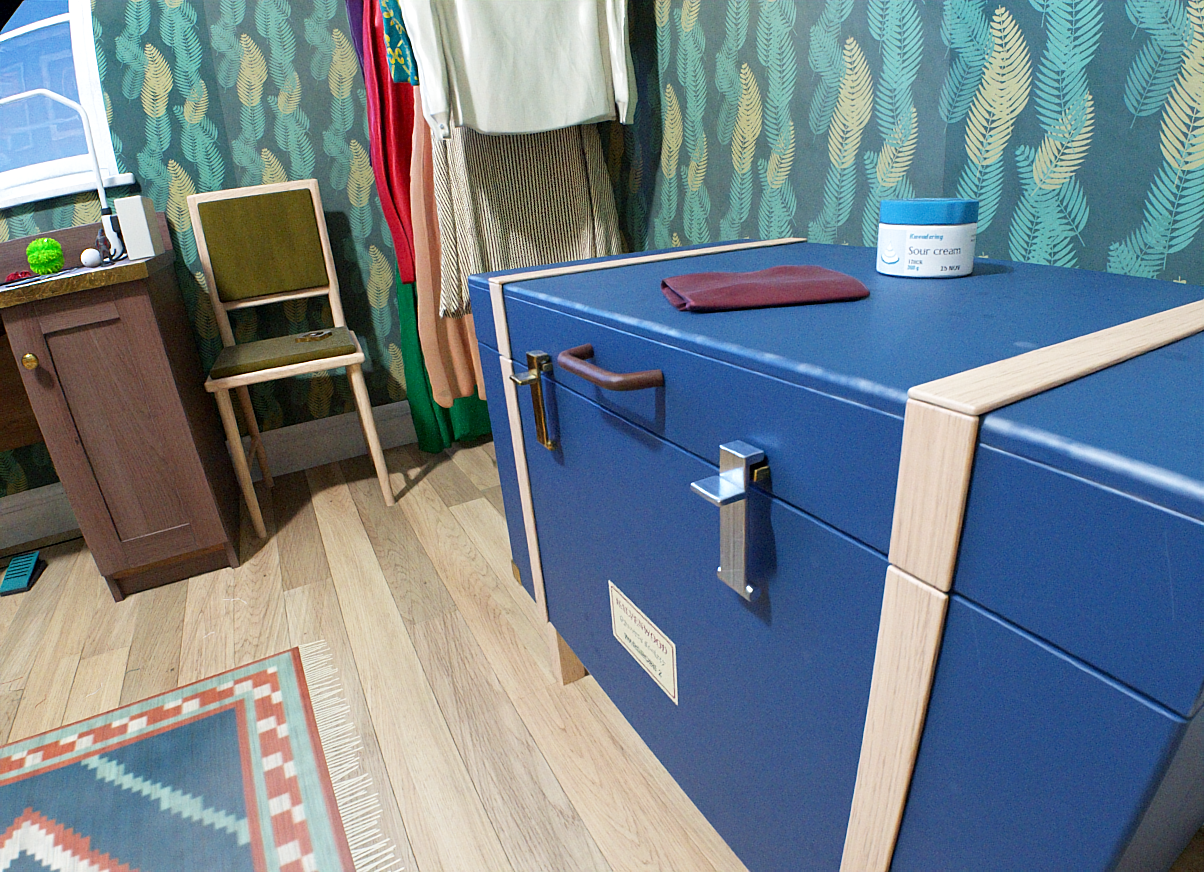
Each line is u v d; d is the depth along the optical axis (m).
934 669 0.325
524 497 0.886
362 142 1.900
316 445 2.116
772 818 0.516
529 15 1.203
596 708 1.060
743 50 1.151
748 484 0.404
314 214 1.789
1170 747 0.224
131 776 0.947
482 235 1.405
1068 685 0.259
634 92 1.373
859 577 0.360
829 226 1.098
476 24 1.154
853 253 0.801
